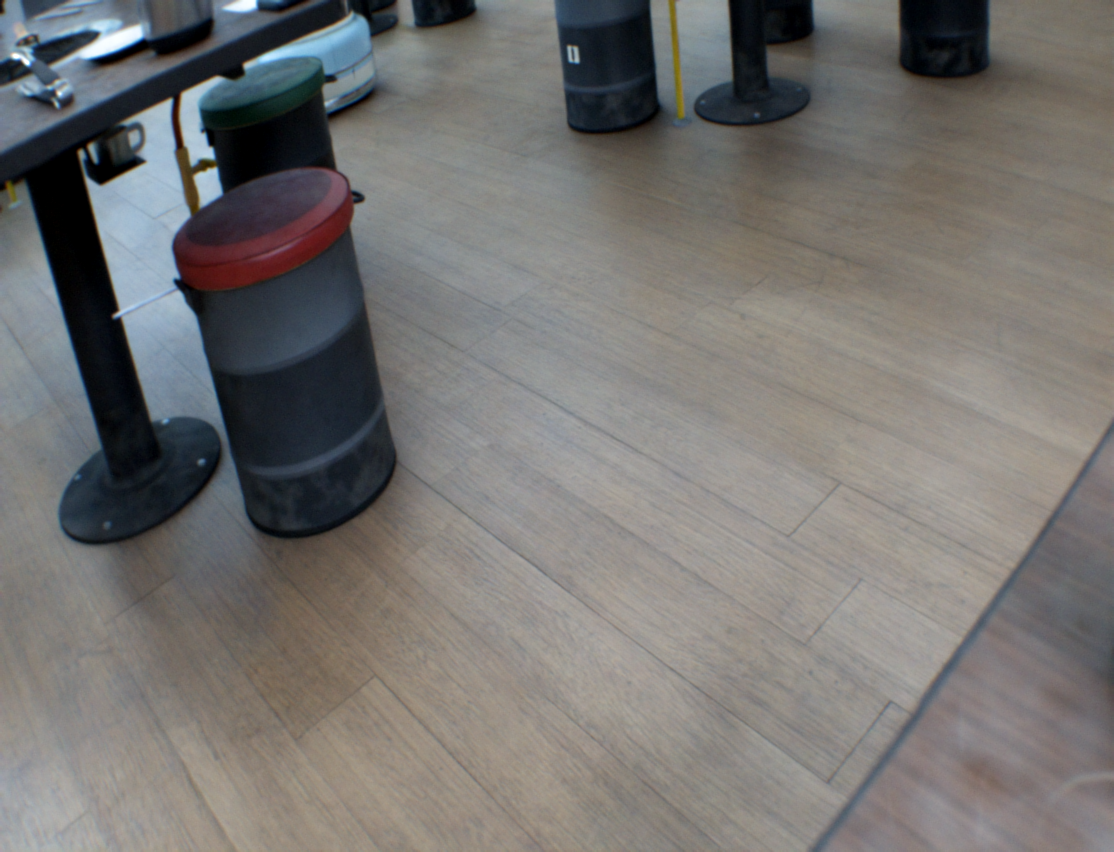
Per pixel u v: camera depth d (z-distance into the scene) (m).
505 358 2.202
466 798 1.337
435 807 1.334
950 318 2.023
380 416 1.891
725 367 2.027
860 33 3.577
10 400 2.506
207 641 1.662
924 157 2.653
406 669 1.540
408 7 5.124
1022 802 0.305
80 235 1.837
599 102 3.126
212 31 1.508
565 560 1.670
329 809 1.356
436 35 4.538
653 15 4.170
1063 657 0.345
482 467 1.910
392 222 2.906
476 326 2.335
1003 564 1.477
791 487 1.709
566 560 1.670
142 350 2.571
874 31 3.574
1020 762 0.316
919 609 1.445
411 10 5.054
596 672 1.471
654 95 3.197
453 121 3.518
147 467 2.038
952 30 3.035
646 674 1.451
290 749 1.451
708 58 3.594
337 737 1.456
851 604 1.480
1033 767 0.314
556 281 2.438
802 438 1.808
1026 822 0.299
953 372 1.878
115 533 1.932
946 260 2.207
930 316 2.042
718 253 2.410
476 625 1.589
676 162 2.884
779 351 2.037
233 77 1.513
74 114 1.290
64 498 2.065
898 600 1.467
